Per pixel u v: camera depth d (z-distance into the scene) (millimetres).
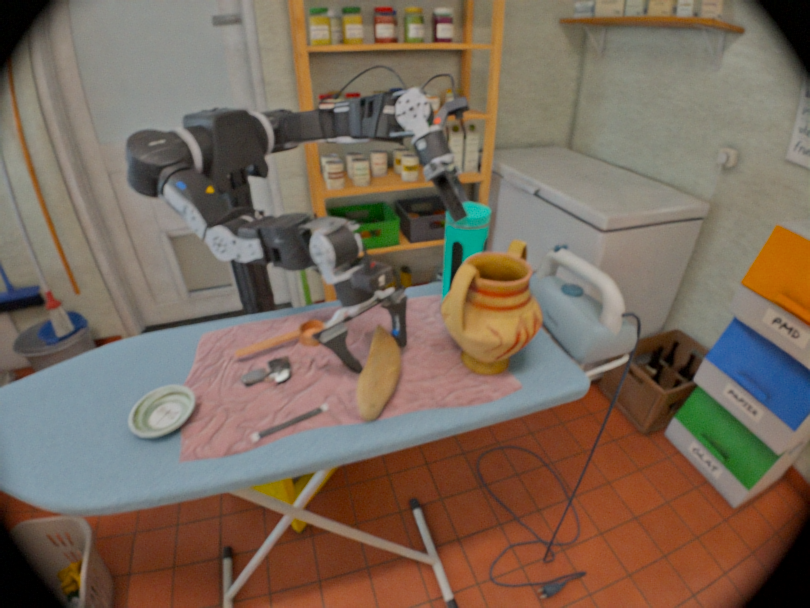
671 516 1255
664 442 1518
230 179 835
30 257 1706
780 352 1098
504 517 1297
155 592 1068
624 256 1419
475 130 1838
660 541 1186
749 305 1138
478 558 1184
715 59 1329
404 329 663
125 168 1774
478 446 1543
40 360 1678
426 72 1848
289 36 1605
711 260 1560
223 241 653
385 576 1144
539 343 704
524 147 2204
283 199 1961
